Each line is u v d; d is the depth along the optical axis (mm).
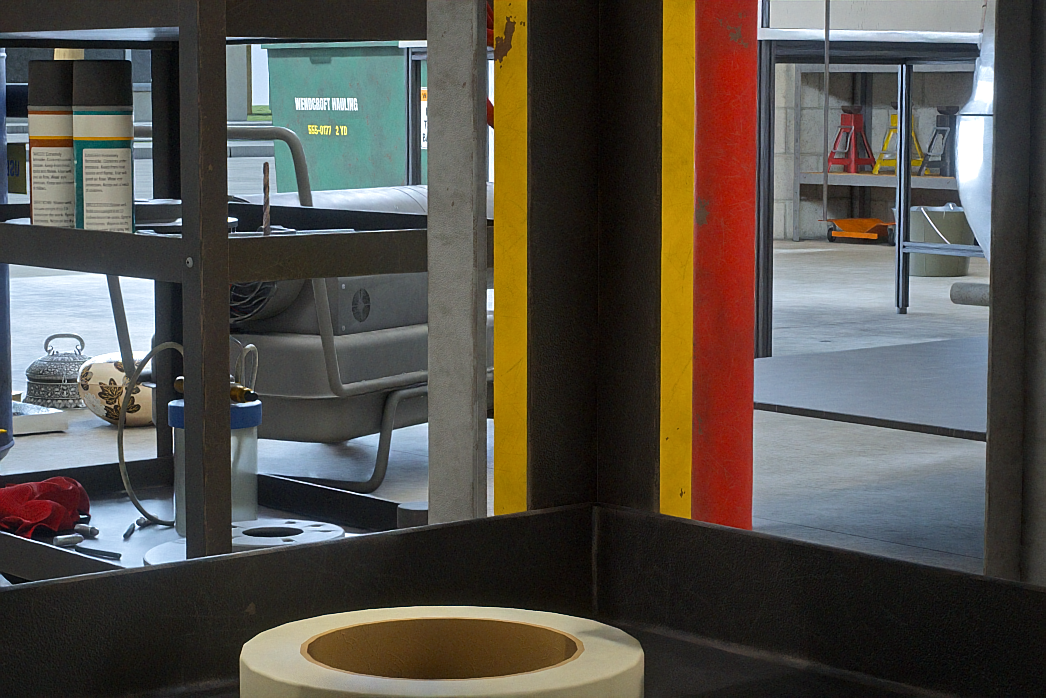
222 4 2357
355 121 12438
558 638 726
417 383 4086
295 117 12834
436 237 1096
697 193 1895
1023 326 1376
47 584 720
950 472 4266
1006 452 1375
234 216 3138
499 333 2330
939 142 10695
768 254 5166
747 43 1874
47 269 9050
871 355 4025
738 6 1867
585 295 853
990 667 728
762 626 799
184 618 752
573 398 853
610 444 856
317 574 783
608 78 844
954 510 3880
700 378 1905
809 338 6562
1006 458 1376
